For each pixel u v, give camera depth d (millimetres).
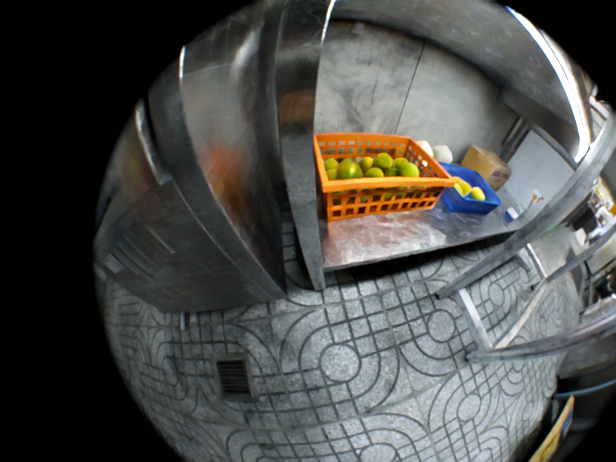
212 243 177
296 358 447
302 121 125
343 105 531
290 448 262
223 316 438
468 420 397
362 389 439
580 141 180
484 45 129
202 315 407
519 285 797
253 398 333
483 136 810
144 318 239
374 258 467
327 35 223
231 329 427
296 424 326
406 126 698
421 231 552
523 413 385
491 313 665
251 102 180
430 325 591
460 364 527
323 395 404
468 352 556
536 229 251
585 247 2375
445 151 726
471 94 533
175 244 136
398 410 414
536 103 280
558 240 1410
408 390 457
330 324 529
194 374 279
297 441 287
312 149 158
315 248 332
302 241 297
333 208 451
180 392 194
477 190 698
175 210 104
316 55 69
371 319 565
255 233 264
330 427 346
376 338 535
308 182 196
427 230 560
